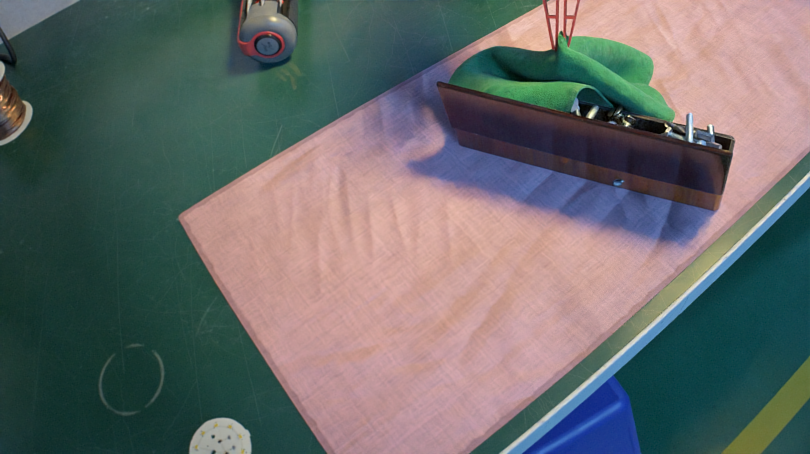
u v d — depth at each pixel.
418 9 0.707
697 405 1.128
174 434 0.377
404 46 0.665
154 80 0.619
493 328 0.458
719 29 0.695
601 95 0.562
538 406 0.419
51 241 0.473
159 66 0.633
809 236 1.388
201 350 0.425
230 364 0.421
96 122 0.574
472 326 0.458
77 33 0.668
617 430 0.732
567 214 0.530
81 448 0.357
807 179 0.562
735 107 0.617
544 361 0.442
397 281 0.480
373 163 0.558
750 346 1.211
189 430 0.381
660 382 1.159
